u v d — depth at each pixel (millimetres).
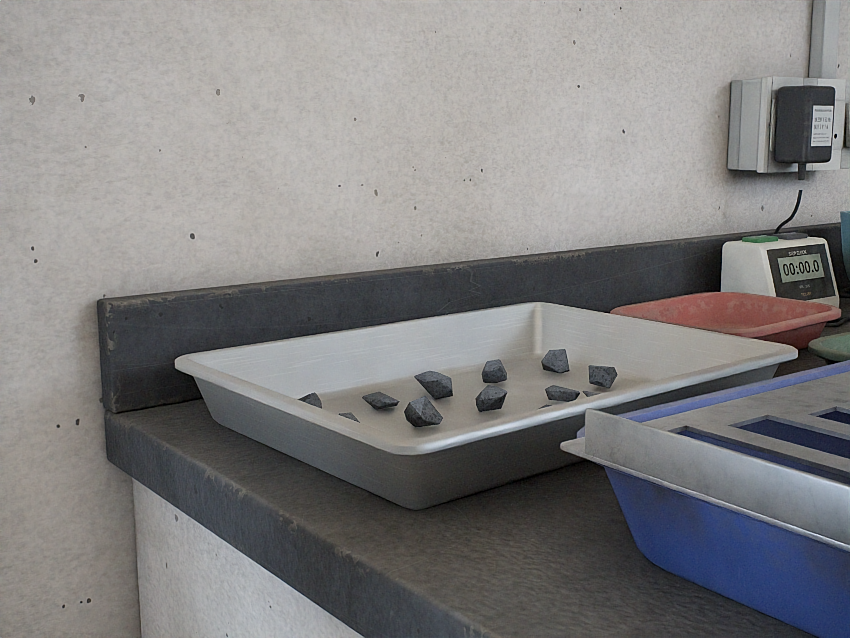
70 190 619
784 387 483
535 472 513
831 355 661
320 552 443
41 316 619
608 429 375
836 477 509
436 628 380
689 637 354
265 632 530
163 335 645
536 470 512
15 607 634
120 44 625
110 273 641
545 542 435
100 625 670
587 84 868
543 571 407
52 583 646
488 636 357
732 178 1004
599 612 372
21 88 594
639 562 415
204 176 670
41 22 596
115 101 628
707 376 565
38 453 630
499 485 500
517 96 823
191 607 606
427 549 429
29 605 639
